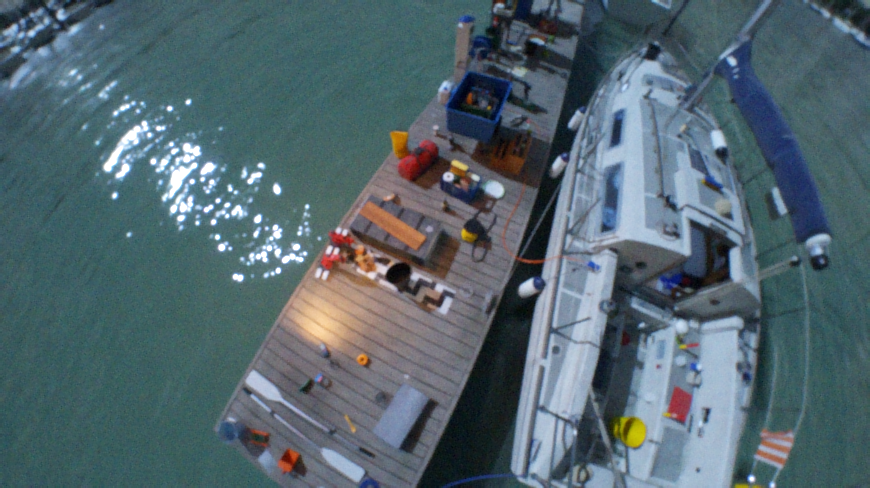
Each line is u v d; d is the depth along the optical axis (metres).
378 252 2.939
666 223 2.027
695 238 3.063
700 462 1.585
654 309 2.432
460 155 3.553
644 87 3.187
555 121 3.901
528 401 2.027
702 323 2.318
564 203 2.785
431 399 2.278
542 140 3.700
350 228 2.855
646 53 3.887
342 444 2.091
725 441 1.482
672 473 1.701
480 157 3.537
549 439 1.740
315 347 2.488
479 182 3.124
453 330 2.561
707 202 1.960
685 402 1.946
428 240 2.755
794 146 1.237
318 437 2.111
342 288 2.760
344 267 2.865
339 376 2.368
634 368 2.490
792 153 1.230
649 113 2.836
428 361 2.433
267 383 2.304
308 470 1.971
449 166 3.467
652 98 2.992
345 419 2.193
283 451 2.046
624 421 2.045
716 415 1.684
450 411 2.226
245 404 2.211
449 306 2.669
